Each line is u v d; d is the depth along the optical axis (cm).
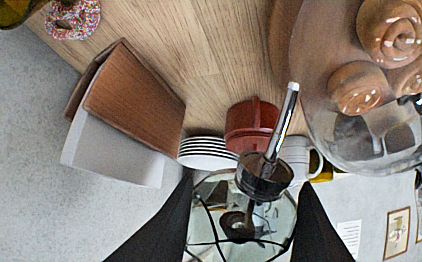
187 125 30.7
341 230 100.7
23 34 7.5
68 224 14.3
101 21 10.3
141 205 29.7
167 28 11.8
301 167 26.8
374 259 69.4
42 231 10.3
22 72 9.0
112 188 23.3
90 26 9.7
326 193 121.3
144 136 15.5
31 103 10.8
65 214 14.3
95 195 19.8
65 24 9.4
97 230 18.7
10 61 7.0
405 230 60.8
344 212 106.7
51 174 13.4
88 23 9.3
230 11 9.9
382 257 64.9
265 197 7.1
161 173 19.6
